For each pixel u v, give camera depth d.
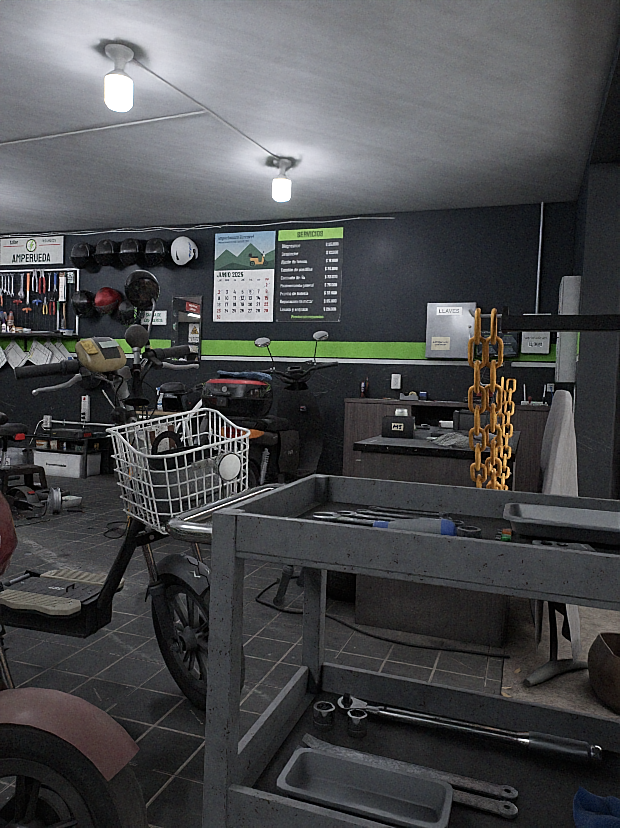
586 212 3.774
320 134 3.684
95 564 3.217
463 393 5.102
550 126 3.482
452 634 2.406
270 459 4.273
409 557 0.650
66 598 1.861
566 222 4.824
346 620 2.566
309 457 4.974
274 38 2.690
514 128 3.519
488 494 0.955
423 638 2.412
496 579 0.622
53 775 0.999
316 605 1.033
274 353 5.639
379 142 3.774
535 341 4.848
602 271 3.742
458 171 4.229
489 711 0.962
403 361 5.257
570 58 2.780
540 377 4.907
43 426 6.454
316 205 5.131
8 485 5.294
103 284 6.224
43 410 6.499
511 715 0.951
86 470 5.903
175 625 1.906
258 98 3.252
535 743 0.878
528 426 4.548
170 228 5.951
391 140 3.738
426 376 5.197
